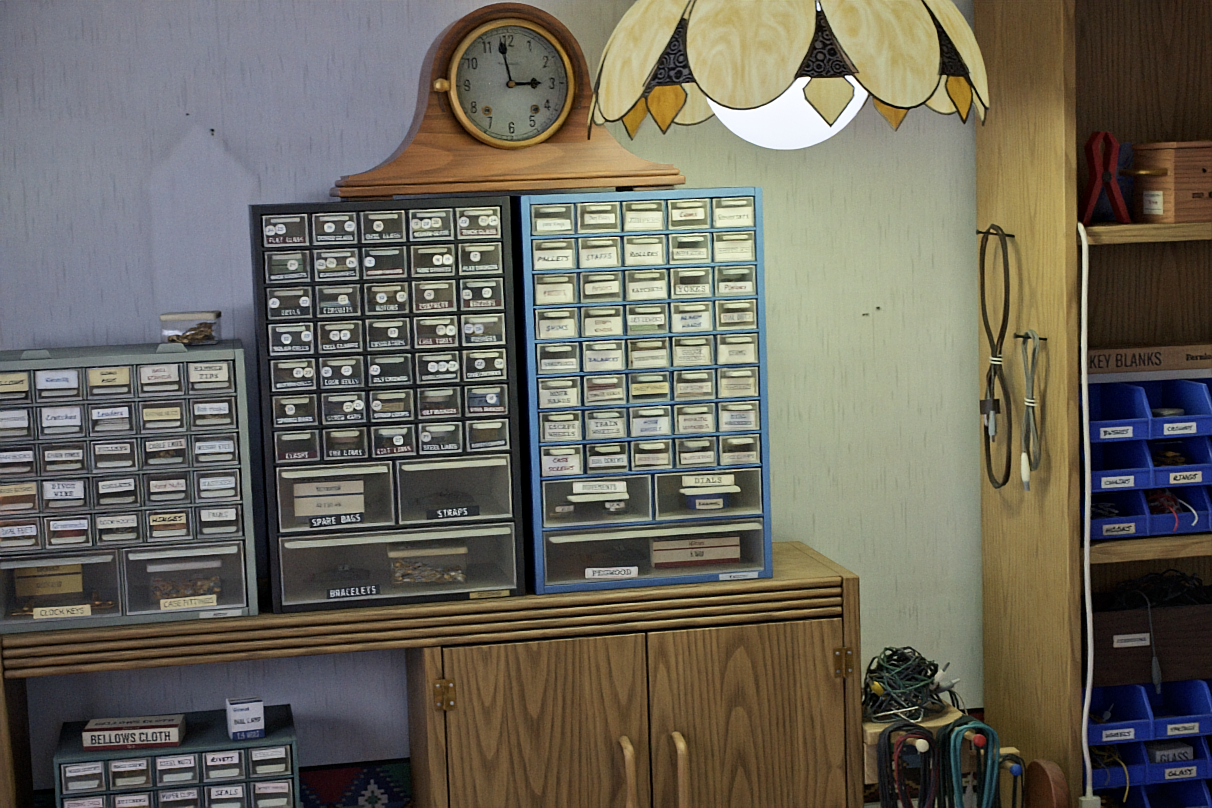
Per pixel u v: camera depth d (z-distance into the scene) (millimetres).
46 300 2676
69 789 2497
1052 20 2574
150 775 2544
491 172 2524
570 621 2543
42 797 2741
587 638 2551
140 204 2685
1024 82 2672
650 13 2188
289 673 2786
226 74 2689
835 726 2624
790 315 2867
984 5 2793
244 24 2687
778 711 2608
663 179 2569
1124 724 2685
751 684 2597
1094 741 2682
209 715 2651
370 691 2810
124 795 2549
